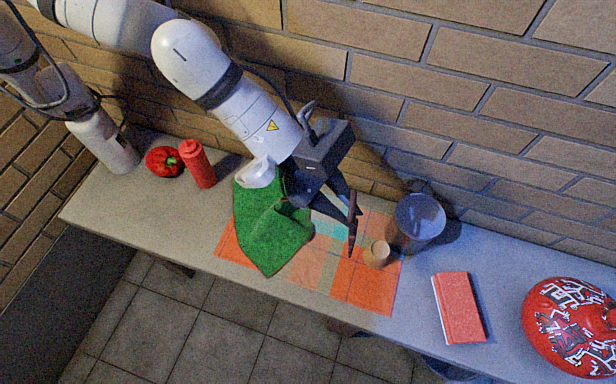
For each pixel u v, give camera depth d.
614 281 0.798
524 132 0.563
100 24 0.348
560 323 0.614
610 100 0.466
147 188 0.917
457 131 0.612
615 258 0.787
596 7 0.381
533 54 0.449
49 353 1.194
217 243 0.841
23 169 0.912
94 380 1.278
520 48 0.448
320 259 0.821
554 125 0.532
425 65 0.522
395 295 0.780
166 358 1.315
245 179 0.429
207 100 0.387
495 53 0.465
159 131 1.025
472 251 0.833
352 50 0.543
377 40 0.509
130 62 0.767
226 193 0.910
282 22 0.542
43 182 0.977
